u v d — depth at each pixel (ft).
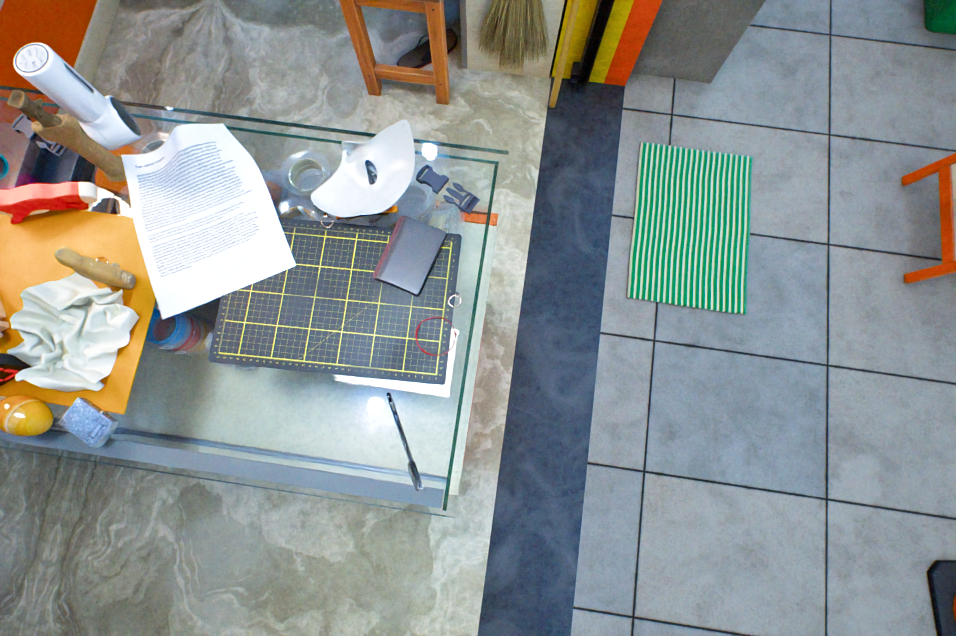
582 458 5.371
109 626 5.048
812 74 6.291
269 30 6.423
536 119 6.168
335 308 2.444
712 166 6.013
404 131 2.399
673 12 5.348
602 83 6.267
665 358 5.583
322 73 6.298
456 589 5.116
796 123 6.156
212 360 2.394
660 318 5.673
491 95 6.234
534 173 6.025
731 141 6.108
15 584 5.125
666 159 6.031
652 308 5.696
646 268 5.761
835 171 6.029
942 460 5.368
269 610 5.077
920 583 5.129
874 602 5.094
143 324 2.431
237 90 6.251
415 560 5.170
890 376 5.544
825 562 5.168
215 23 6.445
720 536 5.216
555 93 5.948
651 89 6.250
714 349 5.603
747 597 5.102
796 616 5.068
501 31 5.467
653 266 5.771
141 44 6.384
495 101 6.218
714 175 5.998
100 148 2.396
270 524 5.239
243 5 6.498
